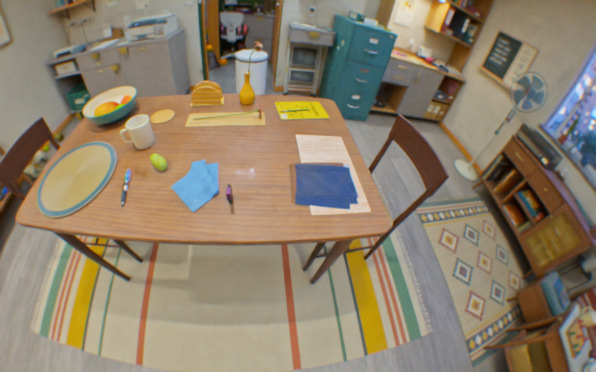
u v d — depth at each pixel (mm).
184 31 1840
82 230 392
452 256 1266
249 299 996
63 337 595
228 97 874
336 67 1970
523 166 1205
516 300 926
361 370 786
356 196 577
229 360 773
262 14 2760
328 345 872
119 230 418
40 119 597
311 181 582
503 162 1478
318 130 777
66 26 1353
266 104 862
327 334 911
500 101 1641
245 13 2659
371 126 2279
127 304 841
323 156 678
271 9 2913
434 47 2155
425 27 1960
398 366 792
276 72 2373
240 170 598
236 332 872
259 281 1070
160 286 953
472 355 777
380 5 1778
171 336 795
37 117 1286
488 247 1332
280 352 832
